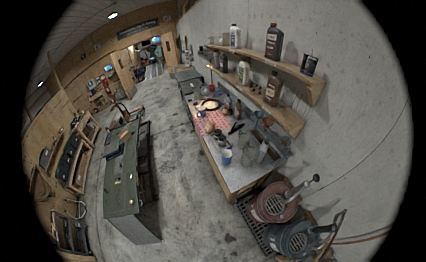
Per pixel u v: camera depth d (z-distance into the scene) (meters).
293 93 0.649
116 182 1.128
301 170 0.775
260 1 0.427
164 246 1.034
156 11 2.382
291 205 0.734
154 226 1.221
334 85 0.356
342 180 0.407
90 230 0.809
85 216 0.963
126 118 1.851
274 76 0.594
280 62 0.521
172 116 2.828
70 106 1.522
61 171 0.804
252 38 0.735
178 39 3.635
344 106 0.339
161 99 3.495
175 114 2.875
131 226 0.899
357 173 0.299
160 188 1.636
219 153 1.008
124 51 4.065
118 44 2.588
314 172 0.644
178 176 1.783
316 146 0.593
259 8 0.482
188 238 1.150
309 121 0.601
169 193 1.588
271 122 0.890
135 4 1.484
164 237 1.128
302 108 0.623
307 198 0.739
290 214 0.686
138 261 0.767
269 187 0.867
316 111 0.527
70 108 1.526
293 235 0.562
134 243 0.937
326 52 0.309
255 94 0.830
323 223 0.537
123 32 2.345
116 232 1.007
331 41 0.246
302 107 0.621
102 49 2.269
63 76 1.442
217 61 1.211
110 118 3.130
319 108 0.500
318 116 0.524
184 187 1.659
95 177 1.637
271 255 0.897
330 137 0.474
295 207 0.714
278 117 0.647
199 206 1.465
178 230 1.219
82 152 1.927
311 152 0.645
